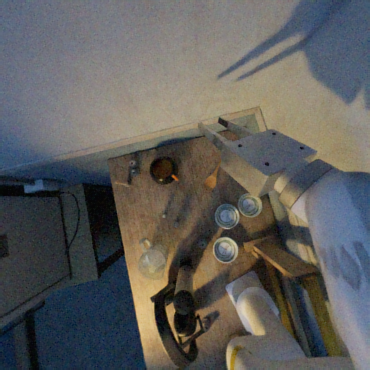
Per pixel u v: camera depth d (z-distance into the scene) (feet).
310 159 0.805
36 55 0.732
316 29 0.972
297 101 1.253
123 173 2.157
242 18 0.799
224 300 1.945
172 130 1.793
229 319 1.918
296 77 1.206
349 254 0.404
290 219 1.708
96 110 1.192
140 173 2.155
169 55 0.898
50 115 1.125
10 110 0.998
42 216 2.584
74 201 3.032
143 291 1.967
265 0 0.744
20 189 2.561
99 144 1.730
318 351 1.842
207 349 1.880
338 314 0.424
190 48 0.888
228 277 1.978
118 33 0.727
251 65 1.133
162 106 1.345
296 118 1.305
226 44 0.920
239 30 0.856
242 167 0.759
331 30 0.897
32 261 2.269
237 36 0.888
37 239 2.415
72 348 4.475
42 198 2.663
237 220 1.994
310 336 1.886
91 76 0.906
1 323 1.791
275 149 0.791
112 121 1.377
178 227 2.060
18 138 1.287
